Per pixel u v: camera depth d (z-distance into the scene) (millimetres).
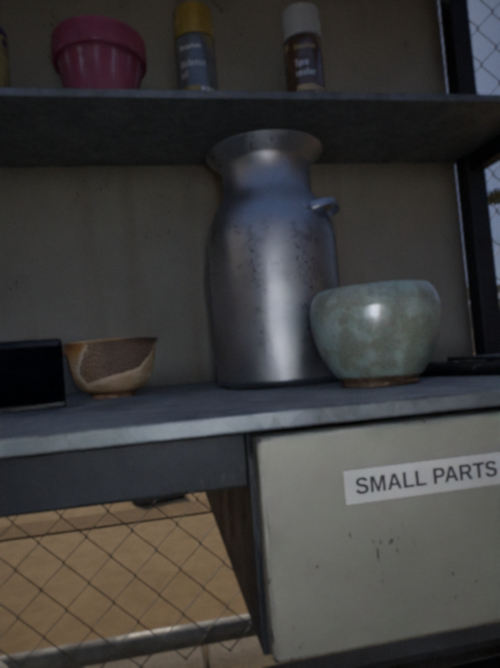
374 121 815
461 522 348
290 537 327
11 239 872
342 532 333
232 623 1012
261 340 578
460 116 821
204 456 337
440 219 1015
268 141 602
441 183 1021
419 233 1005
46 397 527
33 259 876
